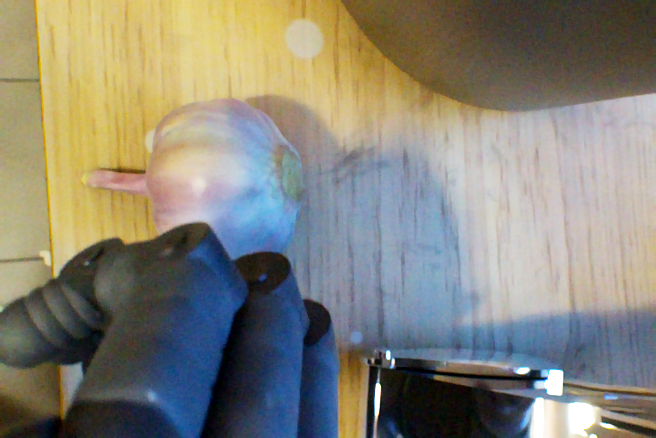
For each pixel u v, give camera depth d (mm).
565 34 135
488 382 192
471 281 235
